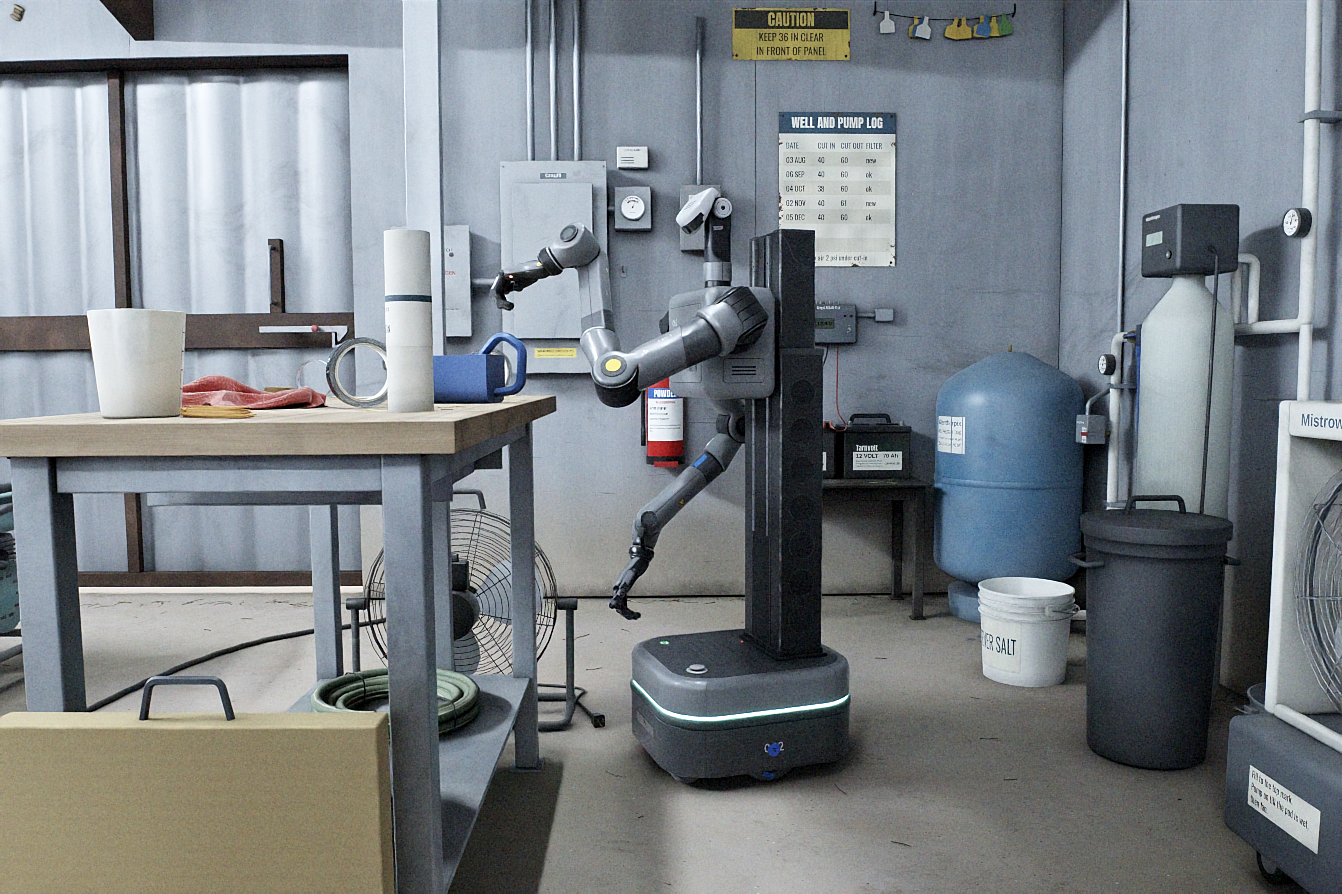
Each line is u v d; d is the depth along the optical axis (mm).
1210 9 2854
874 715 2661
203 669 3088
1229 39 2762
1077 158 3800
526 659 2283
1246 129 2693
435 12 2262
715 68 3886
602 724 2588
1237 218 2483
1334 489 1649
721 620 3692
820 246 3946
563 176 3806
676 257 3944
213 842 1097
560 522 4021
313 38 3844
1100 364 3369
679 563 4045
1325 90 2360
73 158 4040
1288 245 2520
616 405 2030
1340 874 1462
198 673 3046
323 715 1126
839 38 3884
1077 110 3791
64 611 1211
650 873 1825
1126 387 3328
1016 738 2481
